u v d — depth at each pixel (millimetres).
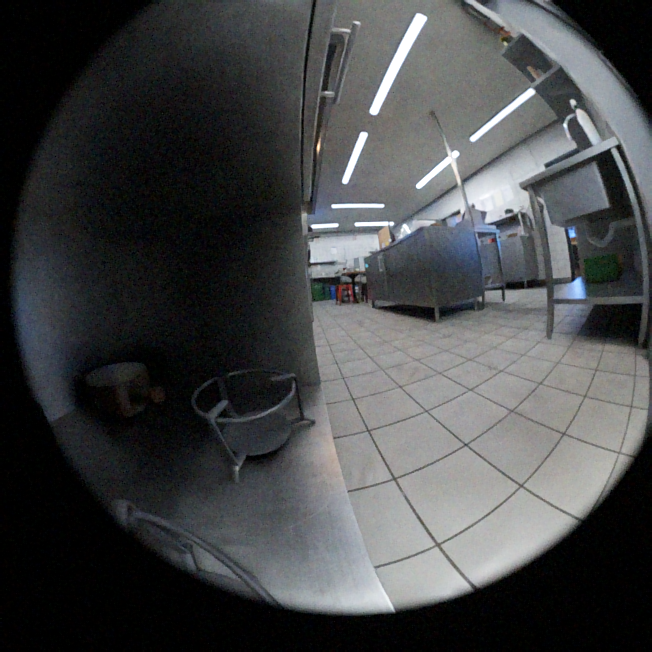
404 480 247
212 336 421
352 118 2113
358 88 1581
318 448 228
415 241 1816
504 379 517
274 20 53
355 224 7184
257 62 98
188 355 397
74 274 147
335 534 71
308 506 112
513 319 1165
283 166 304
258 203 428
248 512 85
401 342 1272
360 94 1680
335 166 3319
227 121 166
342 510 108
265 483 142
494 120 1753
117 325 318
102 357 214
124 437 96
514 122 1689
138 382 222
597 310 590
